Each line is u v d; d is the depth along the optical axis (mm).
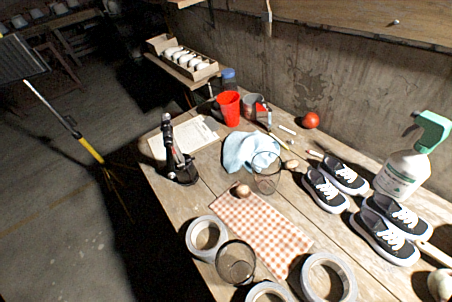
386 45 489
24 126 2894
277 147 749
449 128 393
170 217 640
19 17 3686
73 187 1936
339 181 602
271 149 760
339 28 558
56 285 1349
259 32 804
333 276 471
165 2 885
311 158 711
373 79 554
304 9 588
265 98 1009
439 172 541
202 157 794
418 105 501
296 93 820
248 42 888
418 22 408
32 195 1947
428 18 392
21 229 1699
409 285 437
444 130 391
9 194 2005
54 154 2335
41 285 1363
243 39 904
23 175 2168
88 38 4881
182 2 810
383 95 555
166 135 561
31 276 1414
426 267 453
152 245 1439
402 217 486
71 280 1358
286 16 648
